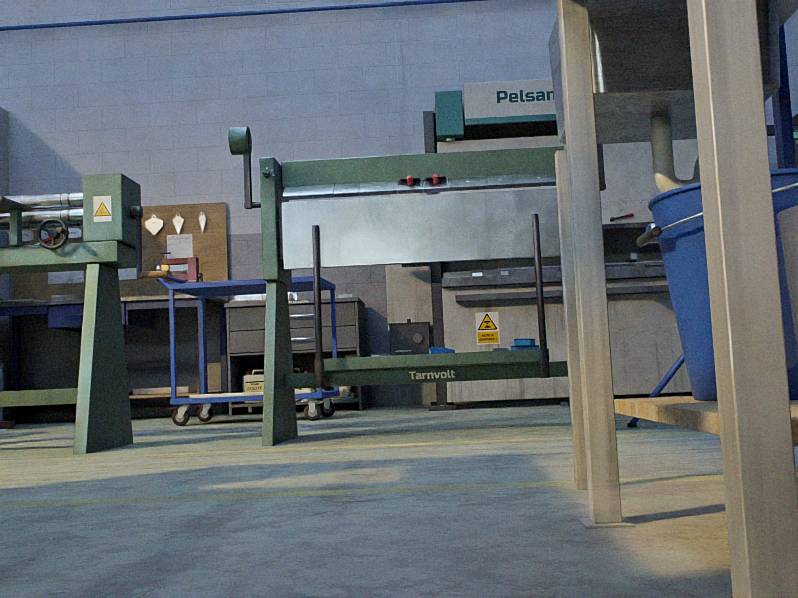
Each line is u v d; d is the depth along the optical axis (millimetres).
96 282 3421
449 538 1233
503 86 5863
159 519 1533
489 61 7338
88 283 3422
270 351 3321
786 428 633
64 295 6642
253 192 7331
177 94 7437
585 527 1261
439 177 3496
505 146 5918
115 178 3472
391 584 974
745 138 653
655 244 6790
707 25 662
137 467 2572
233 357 6688
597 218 1314
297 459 2600
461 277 5793
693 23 688
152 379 7230
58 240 7322
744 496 630
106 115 7450
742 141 653
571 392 1684
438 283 5937
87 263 3446
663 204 1092
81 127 7450
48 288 7290
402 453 2645
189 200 7351
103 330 3452
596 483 1280
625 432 3094
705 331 1053
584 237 1313
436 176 3456
